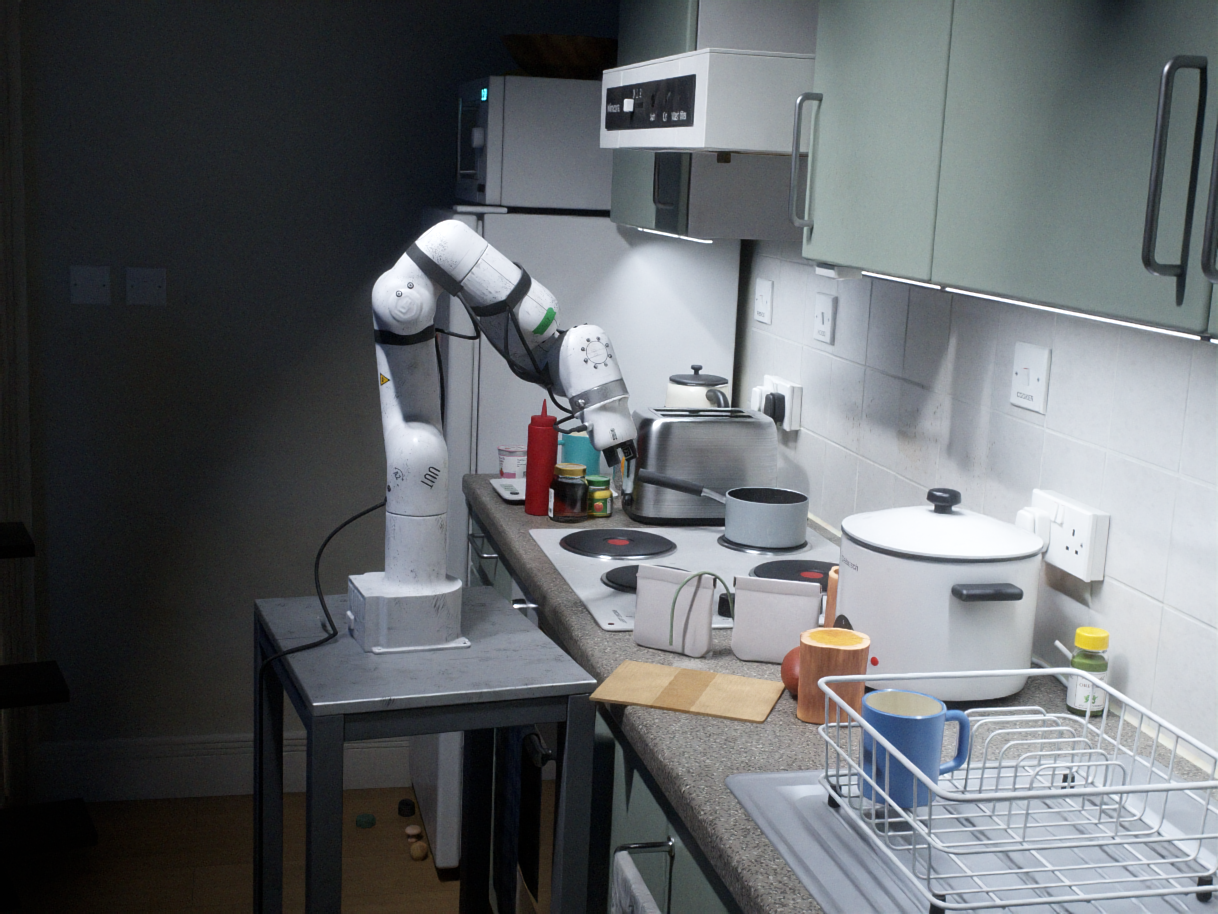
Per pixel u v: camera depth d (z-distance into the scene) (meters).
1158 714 1.804
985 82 1.551
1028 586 1.866
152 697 3.687
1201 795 1.625
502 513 2.800
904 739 1.488
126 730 3.688
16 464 3.495
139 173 3.453
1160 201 1.213
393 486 1.997
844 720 1.784
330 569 3.727
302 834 3.561
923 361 2.418
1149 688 1.820
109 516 3.583
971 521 1.899
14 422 3.476
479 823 2.365
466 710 1.873
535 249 3.112
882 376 2.570
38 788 3.648
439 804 3.297
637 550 2.515
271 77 3.479
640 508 2.755
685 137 2.083
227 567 3.669
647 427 2.734
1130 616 1.859
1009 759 1.713
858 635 1.819
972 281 1.579
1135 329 1.850
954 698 1.856
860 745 1.458
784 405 2.940
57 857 3.390
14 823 3.276
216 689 3.719
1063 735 1.796
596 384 1.995
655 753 1.702
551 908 2.001
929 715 1.547
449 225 1.951
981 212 1.560
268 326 3.583
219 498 3.633
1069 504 1.945
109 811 3.636
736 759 1.677
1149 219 1.214
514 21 3.578
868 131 1.838
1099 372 1.926
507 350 1.970
